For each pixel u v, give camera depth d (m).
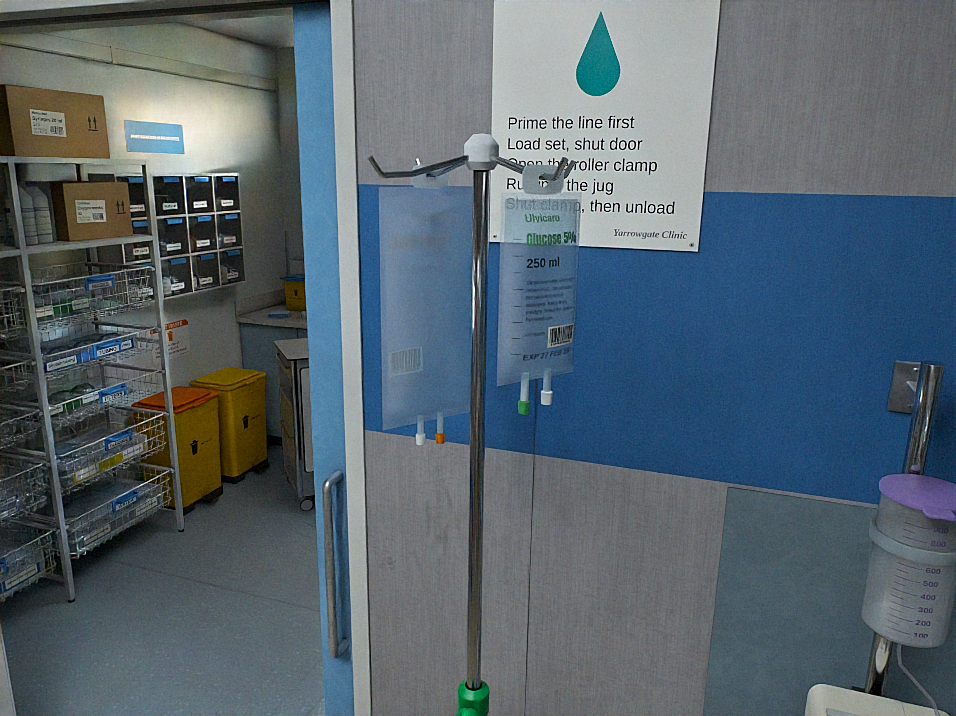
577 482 1.124
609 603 1.153
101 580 3.285
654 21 0.933
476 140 0.703
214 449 4.068
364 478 1.252
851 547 1.001
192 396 3.924
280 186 4.983
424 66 1.054
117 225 3.246
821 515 1.005
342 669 1.453
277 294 5.045
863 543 0.995
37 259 3.297
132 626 2.960
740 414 1.015
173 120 3.996
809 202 0.924
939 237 0.885
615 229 1.010
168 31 3.900
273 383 4.705
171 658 2.771
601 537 1.131
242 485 4.284
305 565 3.432
